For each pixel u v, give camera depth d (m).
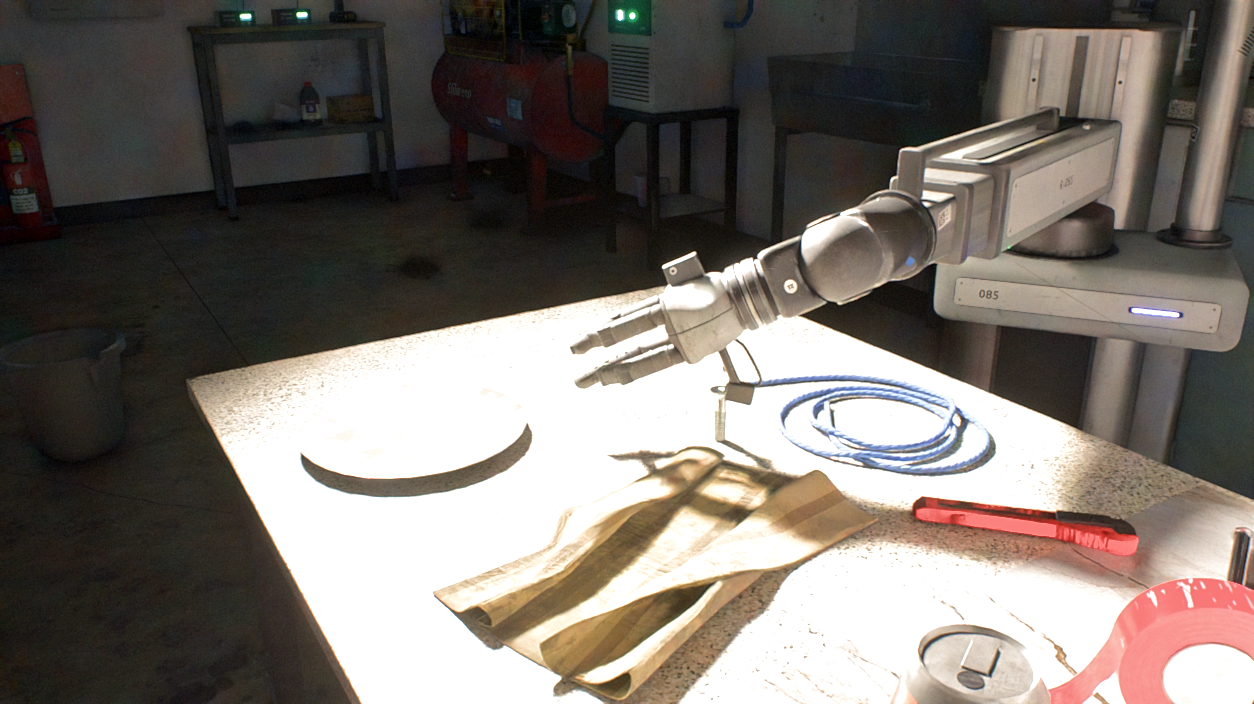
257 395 1.059
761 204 4.168
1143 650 0.553
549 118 4.382
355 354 1.170
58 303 3.818
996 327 1.516
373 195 5.613
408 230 4.838
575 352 0.889
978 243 1.006
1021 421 0.976
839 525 0.793
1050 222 1.146
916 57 3.271
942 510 0.792
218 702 1.710
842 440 0.941
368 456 0.908
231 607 1.967
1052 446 0.924
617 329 0.870
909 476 0.873
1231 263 1.233
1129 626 0.562
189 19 5.014
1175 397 2.152
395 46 5.581
